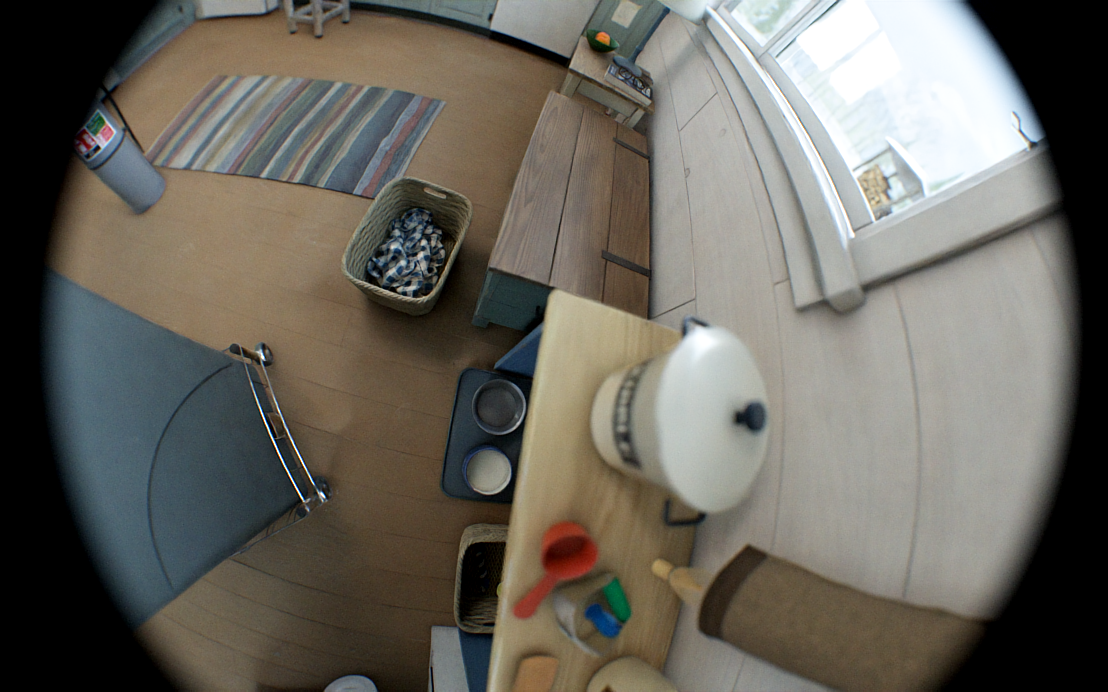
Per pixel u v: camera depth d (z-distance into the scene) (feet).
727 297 1.790
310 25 3.201
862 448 0.811
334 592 1.987
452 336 3.245
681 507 1.456
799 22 1.336
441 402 3.028
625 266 2.452
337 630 1.831
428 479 2.770
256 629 1.380
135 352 0.593
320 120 3.039
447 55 4.296
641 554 1.297
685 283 2.229
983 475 0.327
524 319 2.977
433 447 2.878
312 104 3.016
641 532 1.329
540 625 1.020
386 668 1.869
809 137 1.409
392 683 1.811
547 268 2.158
